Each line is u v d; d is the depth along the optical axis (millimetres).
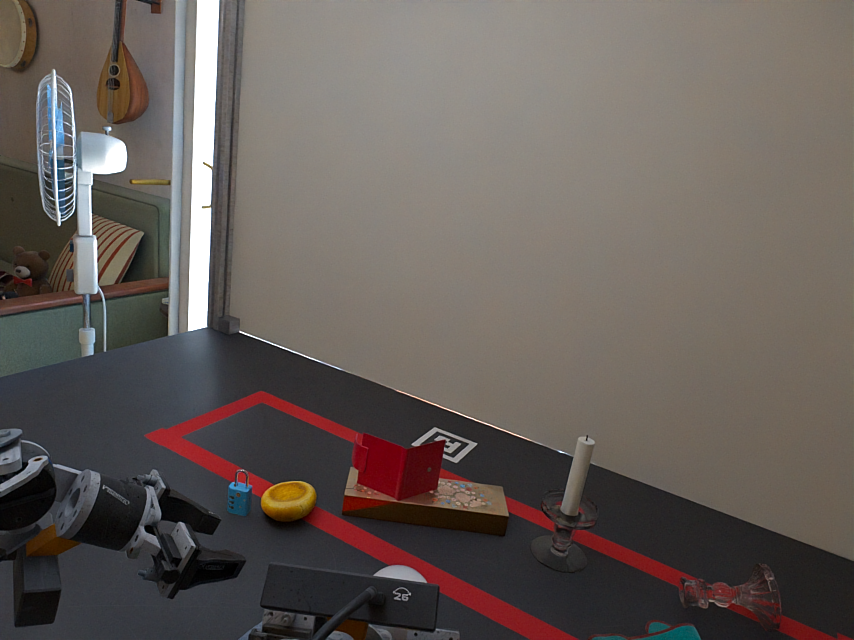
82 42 2627
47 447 928
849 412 902
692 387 1009
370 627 470
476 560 814
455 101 1125
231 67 1343
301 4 1256
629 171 995
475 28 1080
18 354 1836
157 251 2269
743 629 758
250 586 713
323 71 1259
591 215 1039
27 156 3020
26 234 2724
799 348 920
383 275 1280
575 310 1085
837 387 904
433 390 1271
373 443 862
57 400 1070
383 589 421
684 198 961
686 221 966
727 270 949
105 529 492
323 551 789
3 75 2999
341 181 1289
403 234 1236
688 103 933
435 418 1213
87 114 2702
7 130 3073
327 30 1236
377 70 1195
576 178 1040
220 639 636
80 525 481
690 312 988
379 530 847
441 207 1181
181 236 1674
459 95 1119
